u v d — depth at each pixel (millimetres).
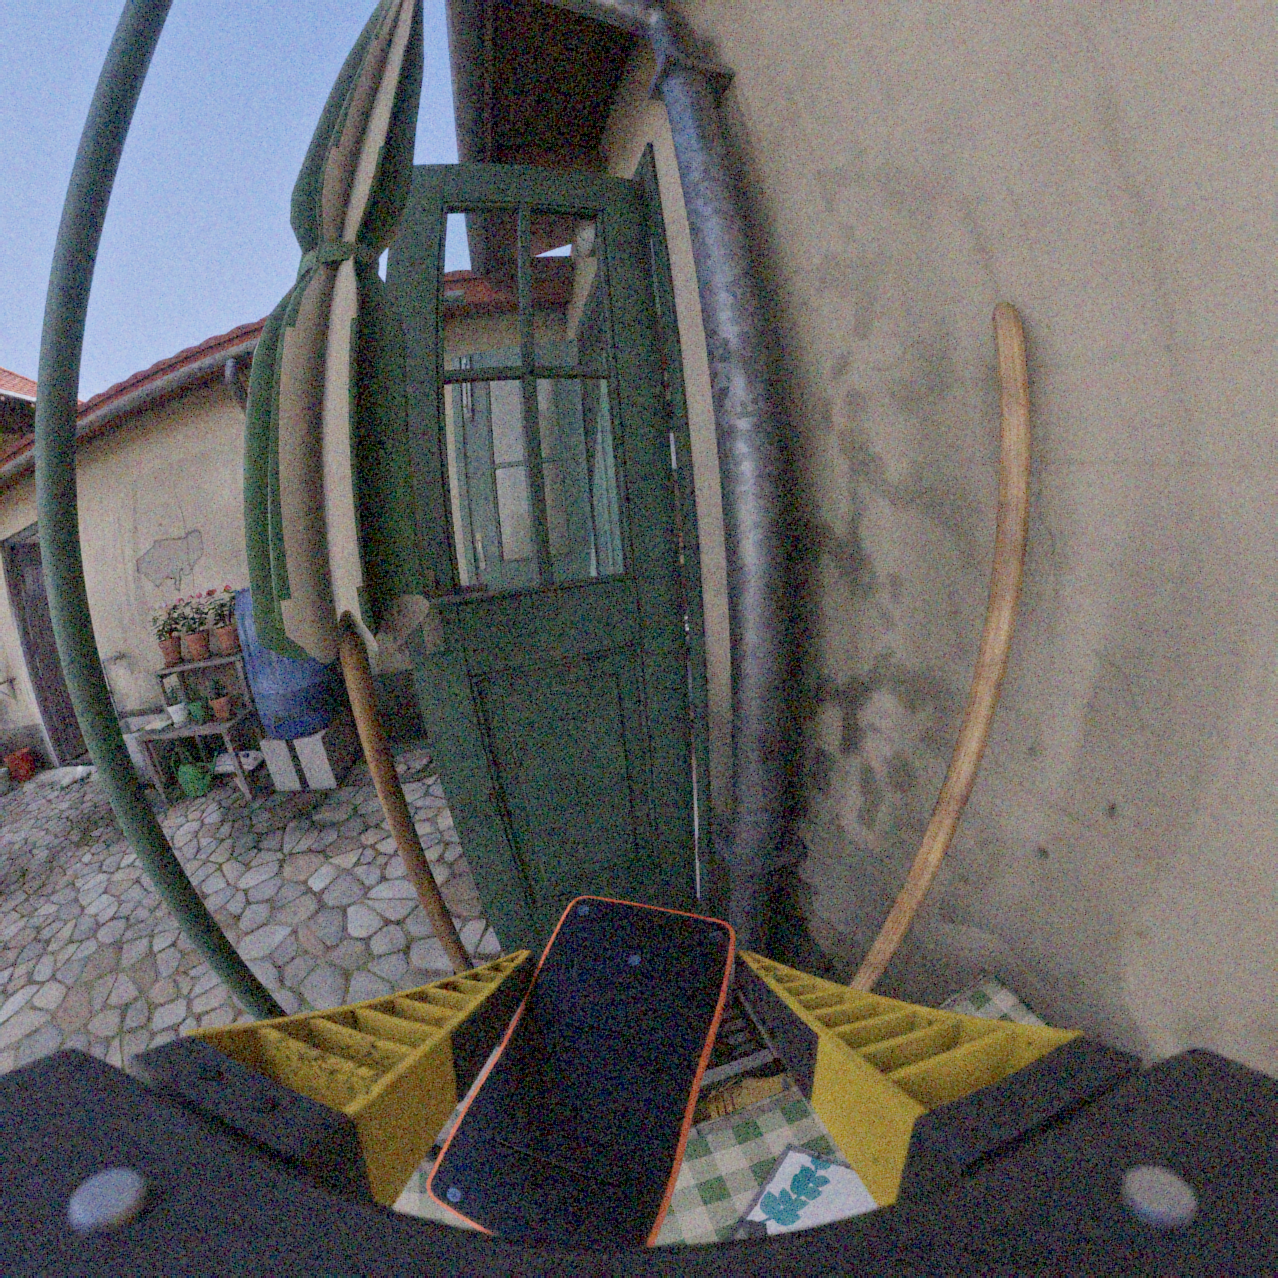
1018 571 234
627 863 1137
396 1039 61
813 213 366
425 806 1886
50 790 1380
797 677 641
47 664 1686
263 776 2080
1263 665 89
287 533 383
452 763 889
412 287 664
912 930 407
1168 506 142
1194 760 132
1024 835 275
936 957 362
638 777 1097
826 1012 75
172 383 1344
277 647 438
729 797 955
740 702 593
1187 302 83
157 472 1731
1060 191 119
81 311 126
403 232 616
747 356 474
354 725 2466
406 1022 64
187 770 1725
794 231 410
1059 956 211
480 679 890
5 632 1319
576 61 606
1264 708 87
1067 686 240
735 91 363
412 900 1297
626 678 1034
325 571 441
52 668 1743
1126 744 187
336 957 984
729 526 544
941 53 114
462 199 641
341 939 1067
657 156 682
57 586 164
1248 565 94
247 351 1464
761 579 538
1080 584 222
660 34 310
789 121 314
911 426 356
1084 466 199
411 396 724
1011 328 201
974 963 306
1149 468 149
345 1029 53
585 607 952
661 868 1174
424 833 1684
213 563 2008
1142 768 172
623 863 1131
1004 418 225
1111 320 137
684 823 1172
